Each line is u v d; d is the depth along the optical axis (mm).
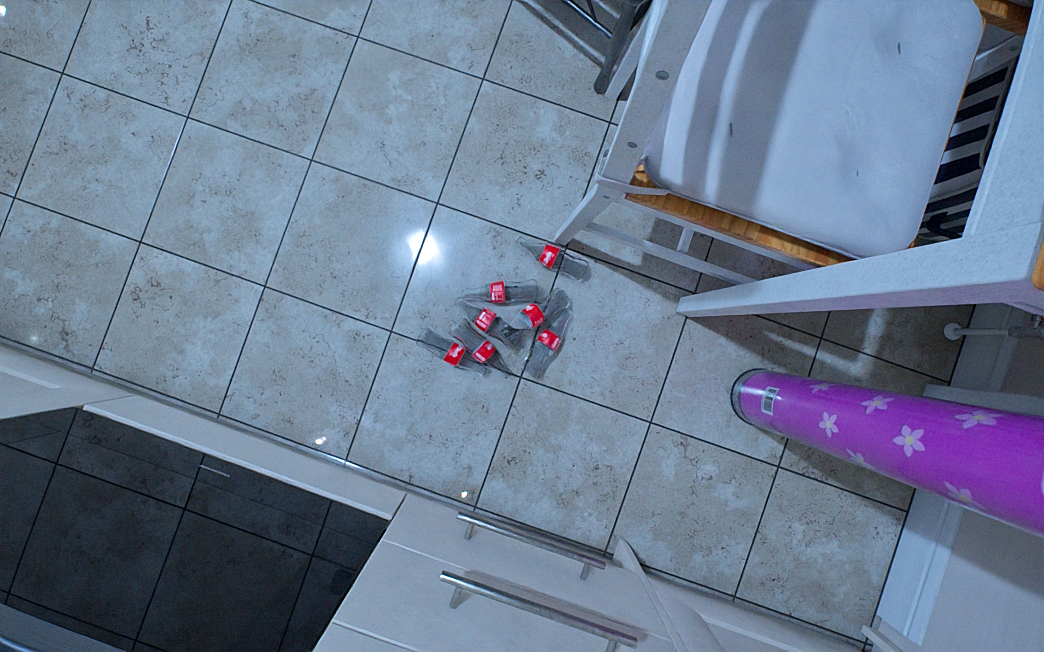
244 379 1035
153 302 1040
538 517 1027
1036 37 395
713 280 1043
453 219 1046
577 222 820
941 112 553
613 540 1025
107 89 1055
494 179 1049
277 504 678
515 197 1048
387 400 1034
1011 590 813
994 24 622
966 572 893
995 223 376
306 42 1058
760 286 701
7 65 1055
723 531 1026
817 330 1040
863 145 556
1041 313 391
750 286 733
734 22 555
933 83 555
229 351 1037
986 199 391
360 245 1044
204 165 1049
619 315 1040
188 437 785
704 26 560
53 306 1039
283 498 700
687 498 1028
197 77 1055
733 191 554
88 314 1039
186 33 1058
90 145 1050
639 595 788
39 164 1049
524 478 1029
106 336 1037
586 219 783
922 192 549
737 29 554
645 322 1040
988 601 842
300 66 1056
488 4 1061
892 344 1039
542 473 1030
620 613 709
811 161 552
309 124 1052
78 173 1048
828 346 1039
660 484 1029
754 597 1022
